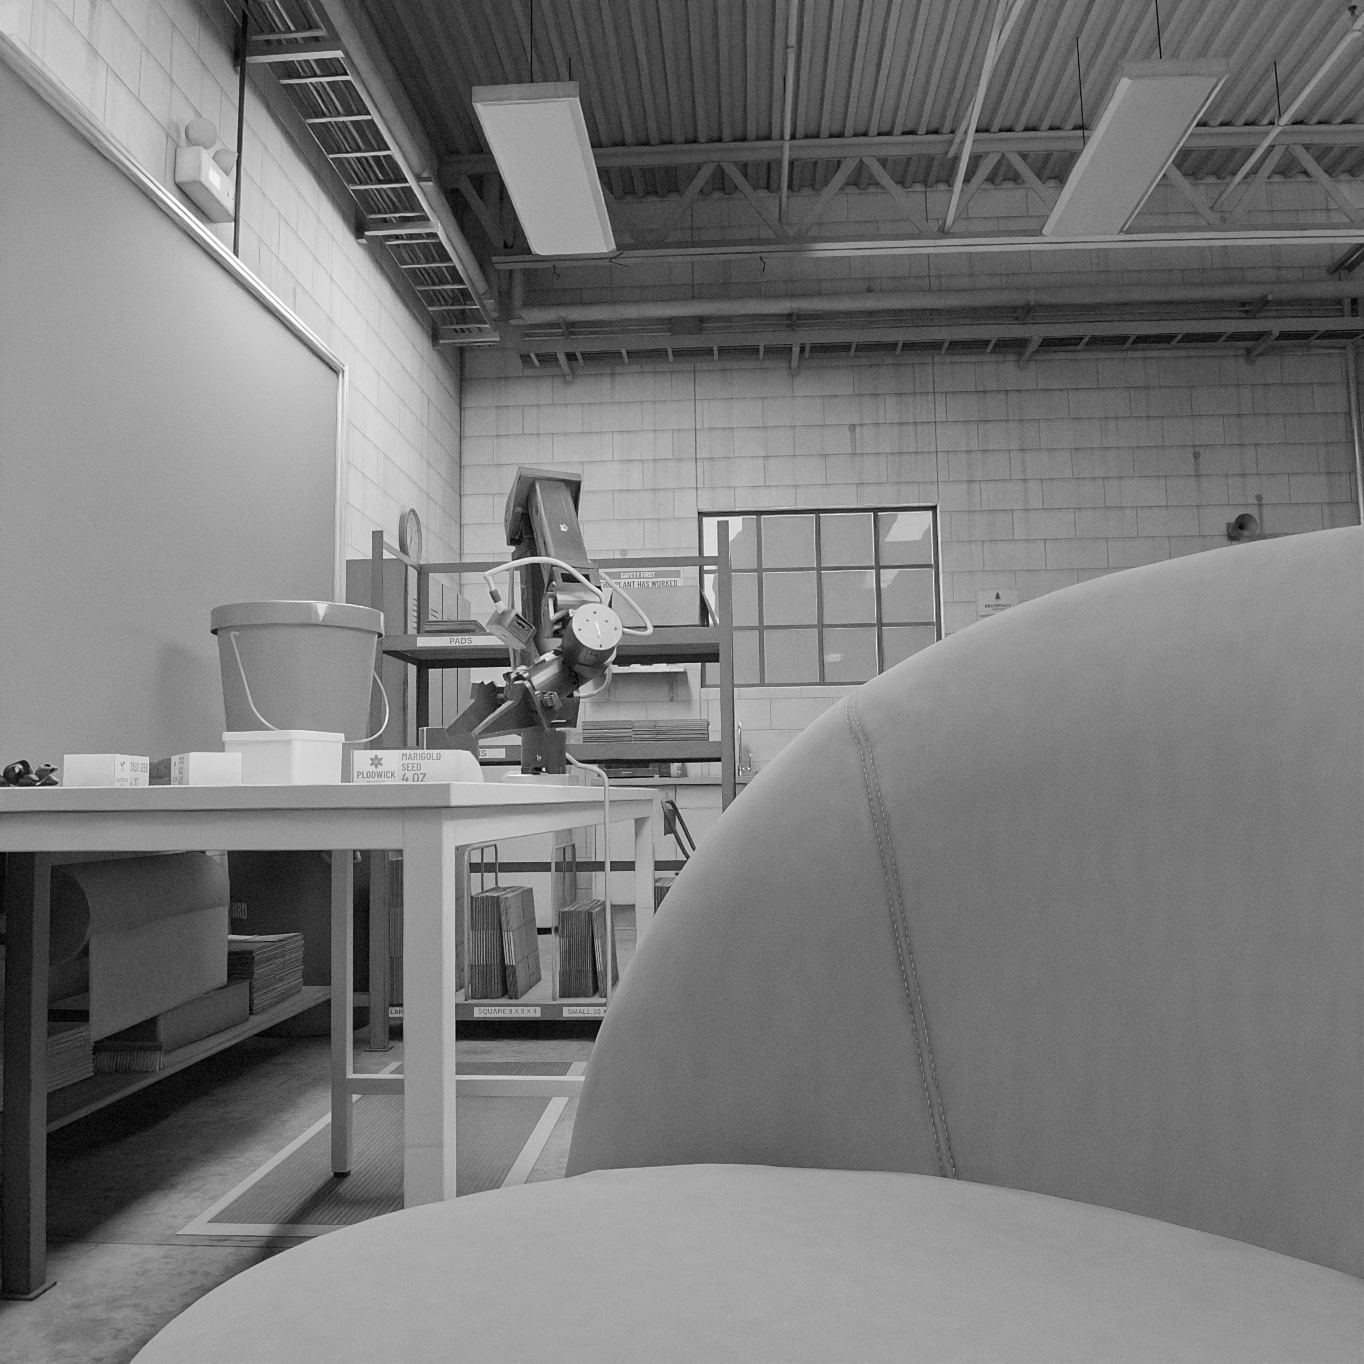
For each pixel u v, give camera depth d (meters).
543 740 1.668
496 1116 3.087
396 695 5.243
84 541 1.748
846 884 0.785
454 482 8.231
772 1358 0.447
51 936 2.200
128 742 1.856
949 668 0.832
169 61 4.128
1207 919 0.659
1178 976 0.664
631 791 2.208
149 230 1.944
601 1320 0.484
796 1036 0.761
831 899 0.783
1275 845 0.639
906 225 8.388
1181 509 8.105
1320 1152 0.585
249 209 4.819
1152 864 0.691
